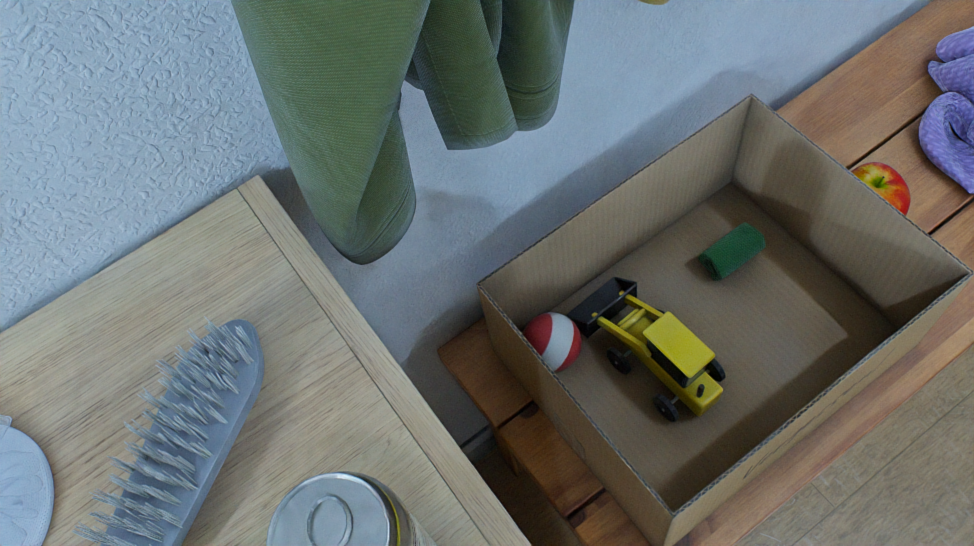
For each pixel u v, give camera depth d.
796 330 0.918
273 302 0.548
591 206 0.841
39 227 0.534
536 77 0.602
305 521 0.328
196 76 0.526
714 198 1.011
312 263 0.559
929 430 1.297
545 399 0.853
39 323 0.560
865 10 1.068
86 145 0.513
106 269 0.575
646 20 0.785
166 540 0.449
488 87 0.527
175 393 0.484
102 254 0.582
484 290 0.808
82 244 0.565
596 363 0.925
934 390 1.326
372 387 0.511
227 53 0.528
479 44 0.495
